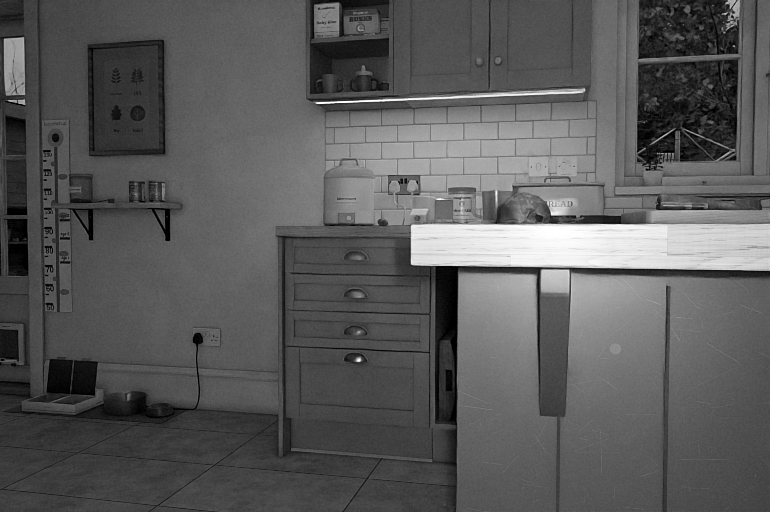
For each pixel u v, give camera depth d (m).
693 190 2.908
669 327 0.798
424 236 0.662
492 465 0.855
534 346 0.838
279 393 2.743
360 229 2.620
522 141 3.071
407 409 2.652
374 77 3.201
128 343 3.577
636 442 0.815
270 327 3.389
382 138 3.218
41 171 3.660
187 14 3.431
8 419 3.281
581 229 0.628
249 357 3.421
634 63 3.098
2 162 3.995
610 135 2.989
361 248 2.671
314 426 2.804
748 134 3.000
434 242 0.660
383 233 2.599
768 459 0.782
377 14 2.901
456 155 3.141
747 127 3.000
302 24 3.294
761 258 0.594
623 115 3.096
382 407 2.675
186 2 3.430
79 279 3.630
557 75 2.711
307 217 3.324
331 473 2.569
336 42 2.943
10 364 4.031
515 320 0.842
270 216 3.368
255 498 2.332
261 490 2.402
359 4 3.175
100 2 3.541
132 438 2.990
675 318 0.800
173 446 2.882
